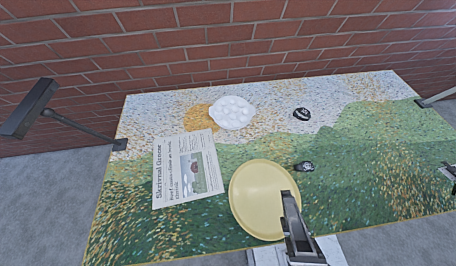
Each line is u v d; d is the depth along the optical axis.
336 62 0.784
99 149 1.356
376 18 0.574
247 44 0.606
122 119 0.652
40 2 0.384
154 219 0.456
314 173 0.523
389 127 0.617
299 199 0.462
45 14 0.410
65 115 0.867
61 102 0.759
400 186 0.496
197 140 0.586
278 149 0.572
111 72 0.634
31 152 1.298
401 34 0.665
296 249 0.174
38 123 0.901
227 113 0.651
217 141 0.592
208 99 0.707
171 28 0.503
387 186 0.497
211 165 0.533
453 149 0.561
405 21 0.603
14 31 0.435
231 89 0.739
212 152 0.559
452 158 0.543
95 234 0.436
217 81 0.790
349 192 0.489
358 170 0.526
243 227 0.425
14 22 0.414
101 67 0.603
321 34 0.610
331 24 0.574
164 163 0.539
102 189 0.502
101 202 0.481
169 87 0.778
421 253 0.943
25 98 0.294
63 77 0.618
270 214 0.451
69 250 0.974
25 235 1.016
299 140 0.590
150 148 0.579
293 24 0.553
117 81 0.686
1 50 0.477
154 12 0.451
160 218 0.457
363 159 0.547
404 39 0.696
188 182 0.504
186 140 0.586
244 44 0.604
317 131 0.611
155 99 0.710
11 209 1.101
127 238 0.431
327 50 0.696
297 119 0.642
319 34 0.609
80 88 0.690
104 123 1.020
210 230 0.440
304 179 0.513
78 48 0.516
